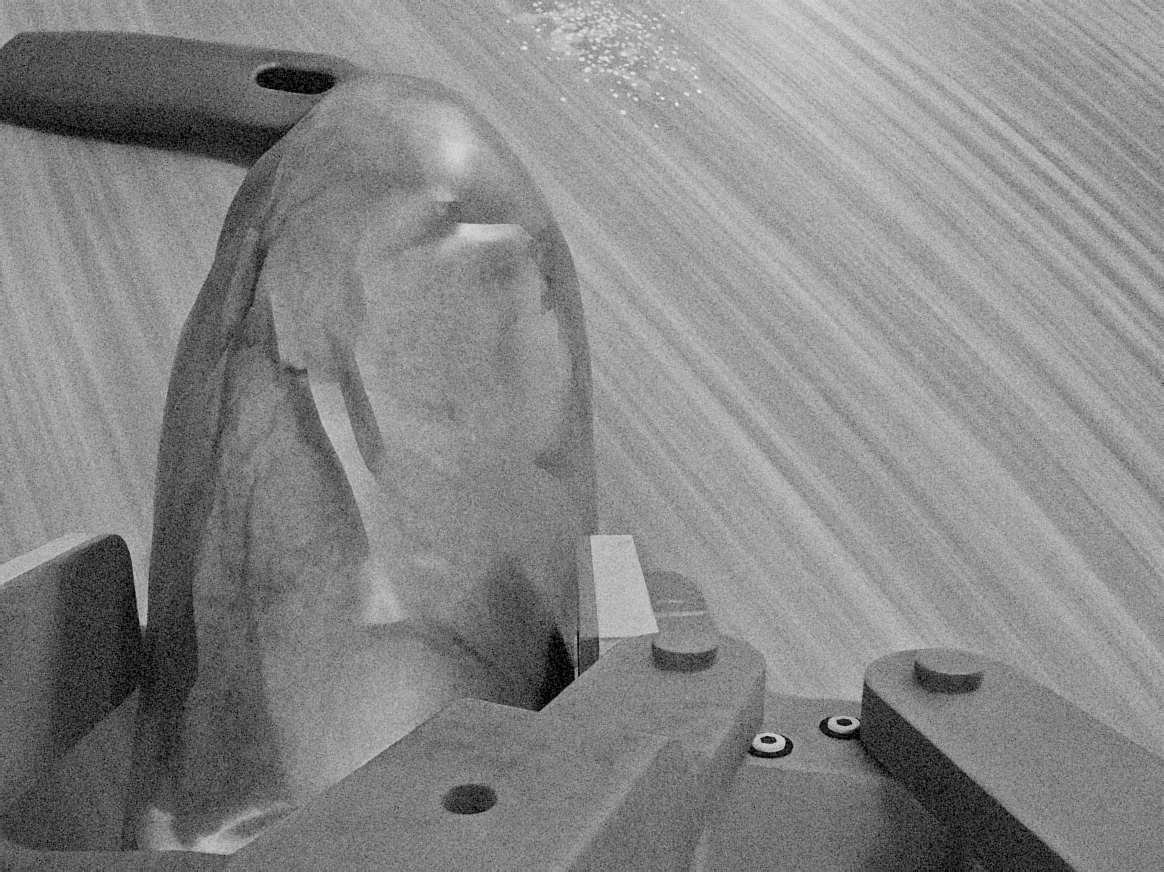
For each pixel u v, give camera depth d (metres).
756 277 0.202
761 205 0.215
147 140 0.203
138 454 0.157
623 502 0.165
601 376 0.180
